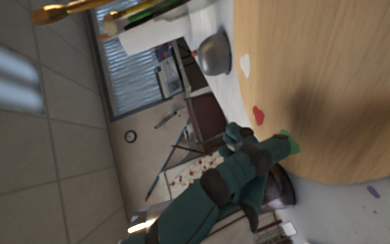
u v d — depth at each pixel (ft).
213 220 0.267
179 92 8.188
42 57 5.318
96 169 6.375
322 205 0.487
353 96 0.294
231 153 0.538
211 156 6.272
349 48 0.278
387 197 0.301
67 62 6.518
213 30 1.031
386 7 0.219
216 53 0.846
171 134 8.109
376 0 0.226
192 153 7.960
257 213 0.297
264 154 0.295
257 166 0.295
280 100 0.516
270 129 0.636
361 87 0.277
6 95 3.887
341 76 0.305
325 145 0.390
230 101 1.113
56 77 5.681
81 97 6.762
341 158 0.356
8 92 3.952
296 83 0.425
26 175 3.804
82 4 0.647
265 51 0.519
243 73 0.734
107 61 8.948
